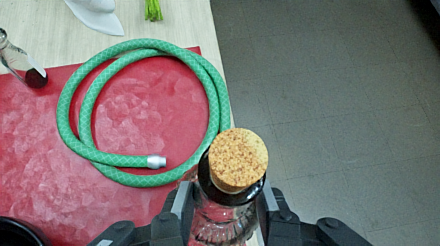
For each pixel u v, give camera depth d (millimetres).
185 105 445
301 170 1358
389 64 1656
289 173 1348
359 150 1418
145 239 113
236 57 1612
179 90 455
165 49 453
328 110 1504
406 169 1391
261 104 1495
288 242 94
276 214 120
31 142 405
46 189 380
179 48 453
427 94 1583
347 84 1580
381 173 1375
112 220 369
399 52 1698
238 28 1703
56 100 435
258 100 1504
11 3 510
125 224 114
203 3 538
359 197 1320
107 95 444
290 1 1822
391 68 1644
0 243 334
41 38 482
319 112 1495
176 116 436
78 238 358
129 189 386
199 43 497
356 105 1527
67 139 380
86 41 485
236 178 88
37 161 395
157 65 473
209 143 404
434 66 1669
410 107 1541
